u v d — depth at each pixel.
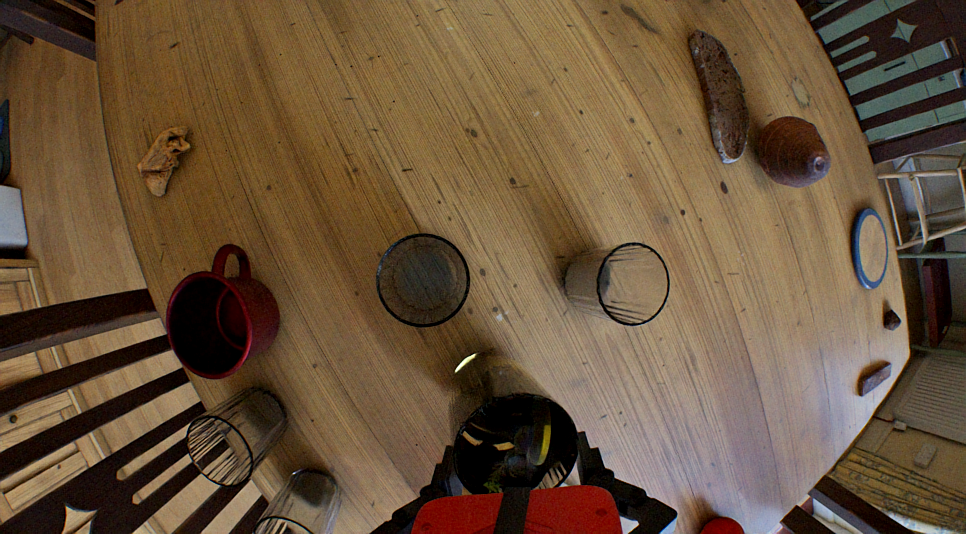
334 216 0.349
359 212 0.353
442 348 0.367
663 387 0.404
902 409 1.321
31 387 0.177
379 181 0.355
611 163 0.390
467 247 0.369
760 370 0.428
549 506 0.162
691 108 0.406
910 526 0.775
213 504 0.338
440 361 0.366
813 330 0.445
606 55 0.388
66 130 0.867
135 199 0.311
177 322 0.263
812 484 0.462
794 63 0.440
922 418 1.161
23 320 0.185
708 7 0.412
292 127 0.340
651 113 0.397
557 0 0.379
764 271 0.425
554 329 0.383
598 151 0.387
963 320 1.264
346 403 0.353
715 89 0.397
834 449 0.468
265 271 0.339
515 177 0.374
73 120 0.872
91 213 0.914
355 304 0.354
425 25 0.358
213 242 0.329
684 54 0.405
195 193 0.324
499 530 0.147
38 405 0.661
